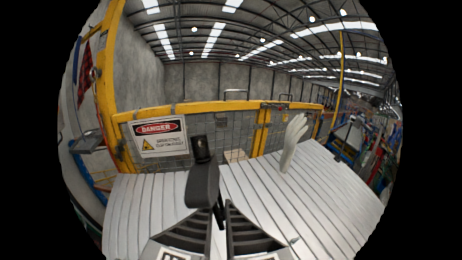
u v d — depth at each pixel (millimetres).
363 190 204
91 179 339
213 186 60
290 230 222
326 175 405
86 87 173
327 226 177
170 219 246
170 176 408
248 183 419
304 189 363
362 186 228
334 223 170
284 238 209
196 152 71
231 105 557
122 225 139
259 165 514
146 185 333
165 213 259
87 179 273
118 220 144
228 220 70
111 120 344
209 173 58
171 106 451
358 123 1152
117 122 359
